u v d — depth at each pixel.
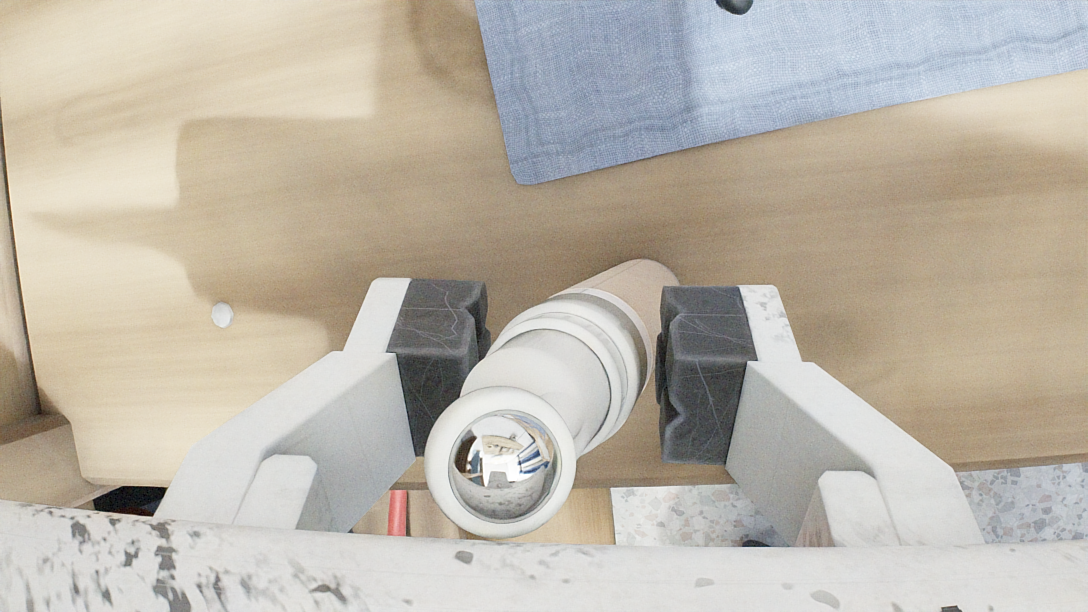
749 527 1.046
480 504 0.055
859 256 0.167
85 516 0.054
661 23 0.168
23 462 0.209
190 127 0.205
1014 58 0.152
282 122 0.198
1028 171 0.156
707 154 0.172
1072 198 0.154
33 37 0.216
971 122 0.157
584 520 0.849
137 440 0.223
